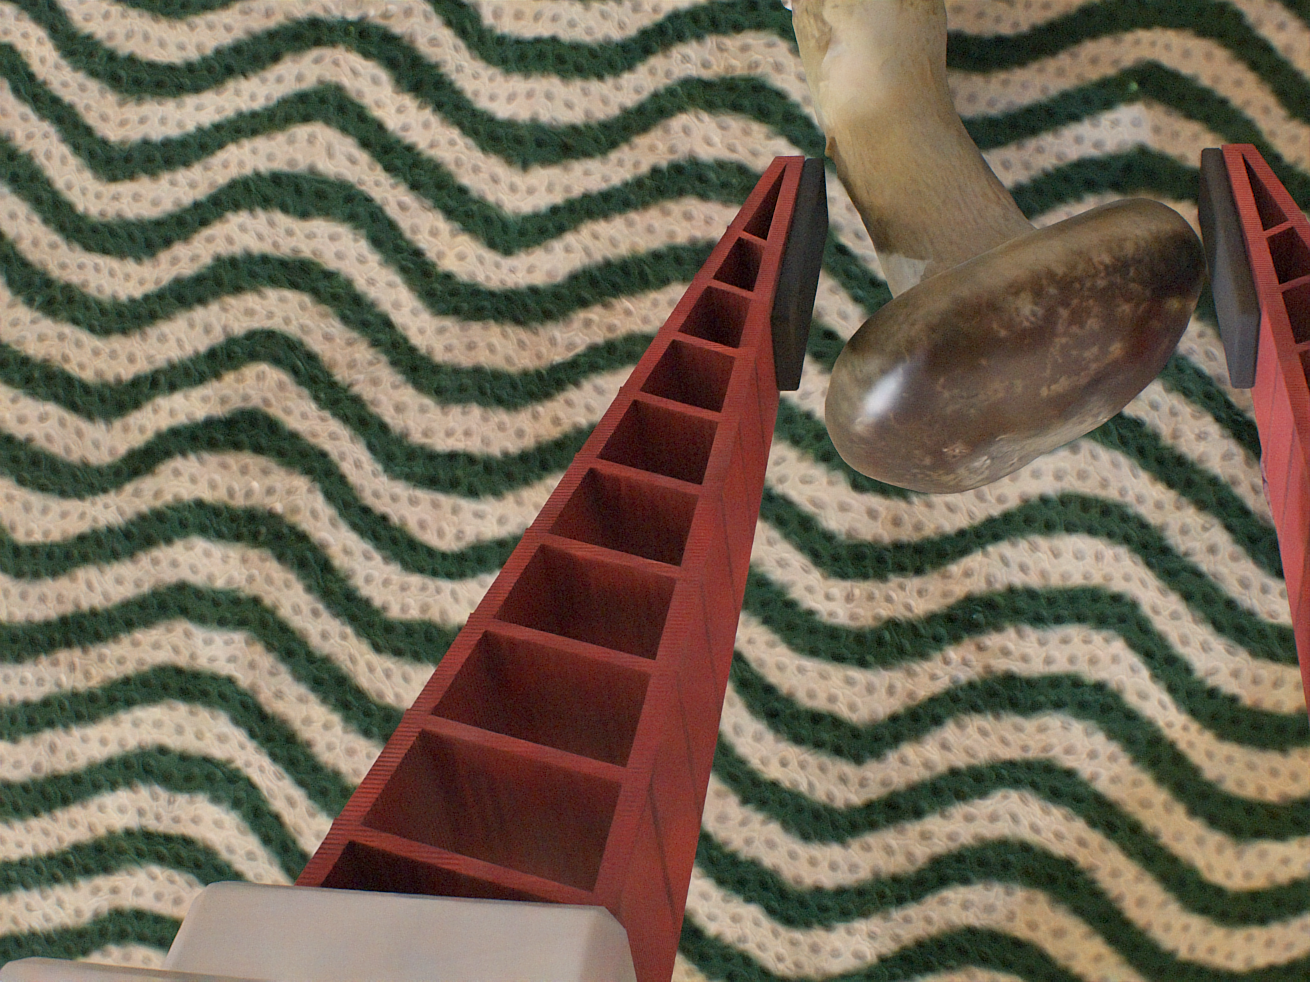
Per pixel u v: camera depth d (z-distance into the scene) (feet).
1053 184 0.584
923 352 0.483
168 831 0.603
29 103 0.626
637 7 0.604
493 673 0.377
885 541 0.583
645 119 0.601
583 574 0.394
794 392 0.590
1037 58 0.588
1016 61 0.588
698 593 0.374
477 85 0.608
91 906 0.604
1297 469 0.395
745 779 0.583
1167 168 0.580
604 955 0.284
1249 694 0.567
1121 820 0.569
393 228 0.608
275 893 0.301
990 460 0.517
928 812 0.576
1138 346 0.496
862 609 0.583
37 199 0.623
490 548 0.597
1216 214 0.500
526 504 0.597
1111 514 0.575
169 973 0.231
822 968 0.576
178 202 0.617
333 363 0.607
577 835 0.343
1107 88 0.584
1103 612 0.574
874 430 0.502
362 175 0.610
